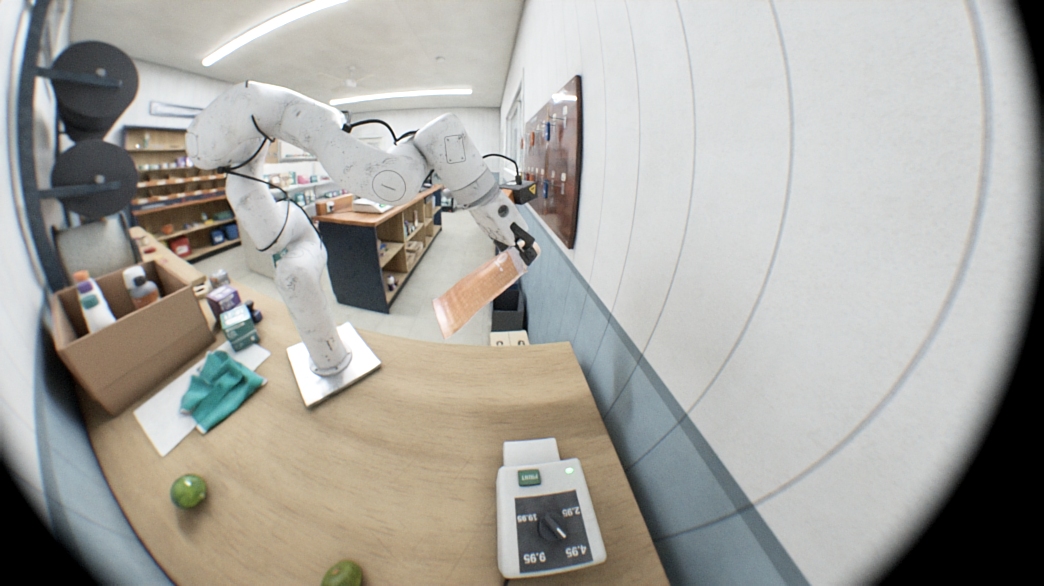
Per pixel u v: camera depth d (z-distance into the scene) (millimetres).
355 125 229
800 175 76
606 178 482
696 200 215
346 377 309
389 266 2123
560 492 100
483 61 2803
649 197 321
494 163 5792
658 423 159
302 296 287
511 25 1878
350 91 3676
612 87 430
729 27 124
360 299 1553
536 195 385
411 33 1972
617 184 432
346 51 2122
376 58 2467
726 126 161
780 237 92
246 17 933
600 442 196
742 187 143
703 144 201
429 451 198
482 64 2908
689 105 218
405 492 119
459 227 4196
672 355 196
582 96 605
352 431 200
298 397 223
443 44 2285
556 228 804
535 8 1128
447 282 2205
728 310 134
